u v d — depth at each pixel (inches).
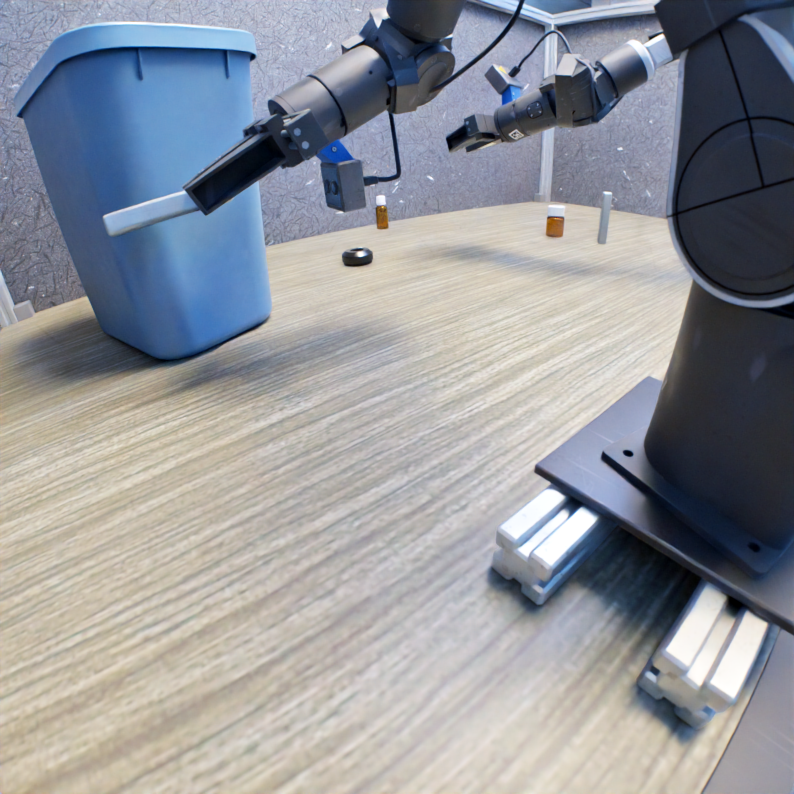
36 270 23.51
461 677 5.72
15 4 15.62
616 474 7.26
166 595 6.97
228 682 5.65
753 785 3.81
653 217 43.21
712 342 5.44
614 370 13.33
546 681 5.54
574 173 48.95
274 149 10.98
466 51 37.15
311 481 9.60
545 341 15.39
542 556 6.18
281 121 10.14
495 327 16.66
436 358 14.56
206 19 23.17
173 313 14.28
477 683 5.62
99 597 6.82
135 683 5.49
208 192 11.09
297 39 27.65
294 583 7.27
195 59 11.15
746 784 3.85
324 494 9.22
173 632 6.34
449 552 7.76
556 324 16.73
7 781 3.82
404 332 16.61
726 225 4.33
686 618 4.99
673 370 6.49
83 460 10.45
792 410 4.67
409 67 11.22
